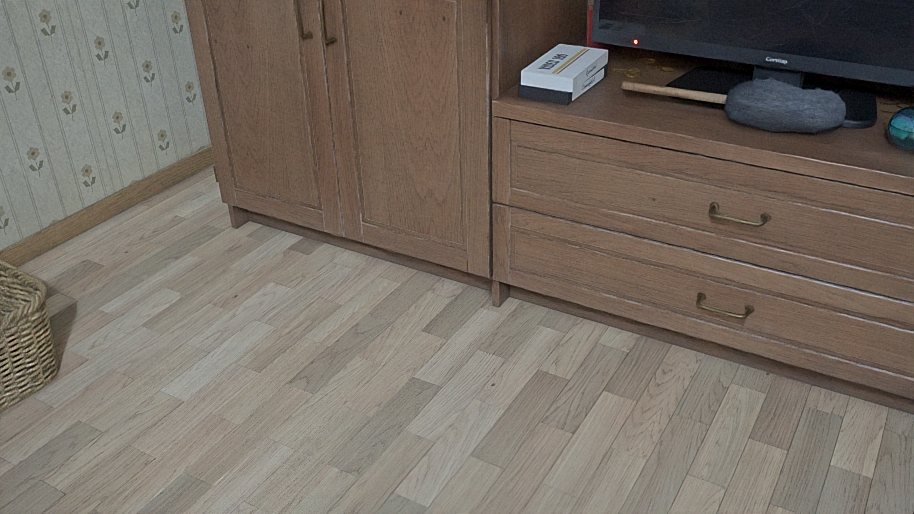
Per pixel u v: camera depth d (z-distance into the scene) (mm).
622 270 1688
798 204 1444
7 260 2104
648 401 1644
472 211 1811
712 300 1615
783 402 1631
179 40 2421
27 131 2080
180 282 2057
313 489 1470
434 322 1887
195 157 2568
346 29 1763
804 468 1482
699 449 1529
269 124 2002
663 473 1481
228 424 1618
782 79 1610
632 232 1634
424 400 1664
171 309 1958
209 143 2621
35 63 2054
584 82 1655
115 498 1463
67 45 2117
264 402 1672
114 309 1964
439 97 1718
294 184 2053
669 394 1660
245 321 1909
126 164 2366
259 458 1538
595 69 1682
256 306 1959
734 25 1583
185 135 2528
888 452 1508
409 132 1799
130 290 2032
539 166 1674
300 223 2106
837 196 1402
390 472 1501
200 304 1973
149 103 2384
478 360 1767
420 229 1912
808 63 1547
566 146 1620
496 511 1418
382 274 2064
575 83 1601
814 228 1448
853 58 1504
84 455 1555
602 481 1469
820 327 1527
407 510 1425
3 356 1617
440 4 1617
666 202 1569
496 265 1847
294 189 2061
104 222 2332
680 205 1557
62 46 2106
